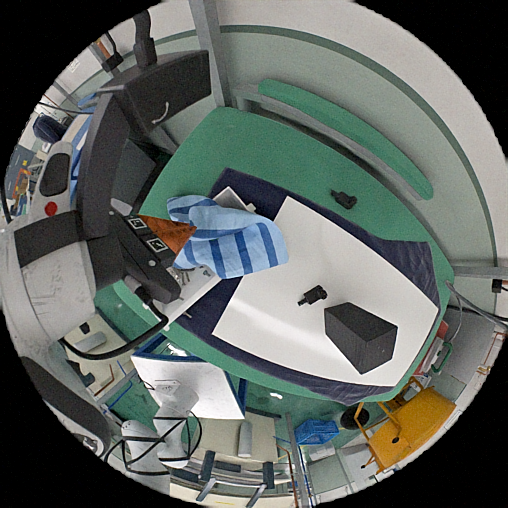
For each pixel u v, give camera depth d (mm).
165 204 390
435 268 382
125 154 871
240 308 377
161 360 484
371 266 381
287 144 397
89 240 71
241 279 380
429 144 190
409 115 172
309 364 369
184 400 403
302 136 399
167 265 150
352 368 367
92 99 331
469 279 341
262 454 582
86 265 64
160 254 138
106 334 1049
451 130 94
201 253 303
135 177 1122
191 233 217
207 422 821
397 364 364
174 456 132
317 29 85
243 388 667
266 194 389
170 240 170
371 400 358
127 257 103
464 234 263
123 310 1257
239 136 398
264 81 273
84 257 63
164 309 355
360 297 377
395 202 392
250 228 345
